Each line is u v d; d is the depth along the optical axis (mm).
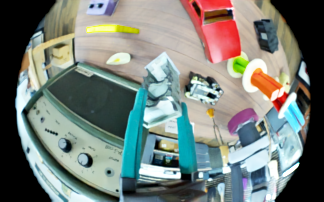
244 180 999
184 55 185
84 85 154
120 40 168
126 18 128
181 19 128
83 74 170
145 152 1492
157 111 112
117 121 144
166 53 187
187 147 86
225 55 128
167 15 125
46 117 59
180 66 205
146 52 189
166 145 1845
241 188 123
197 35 148
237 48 110
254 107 251
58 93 99
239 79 195
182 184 64
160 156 1815
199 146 1941
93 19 111
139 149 64
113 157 104
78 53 178
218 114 301
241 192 108
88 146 93
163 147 1798
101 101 154
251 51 129
